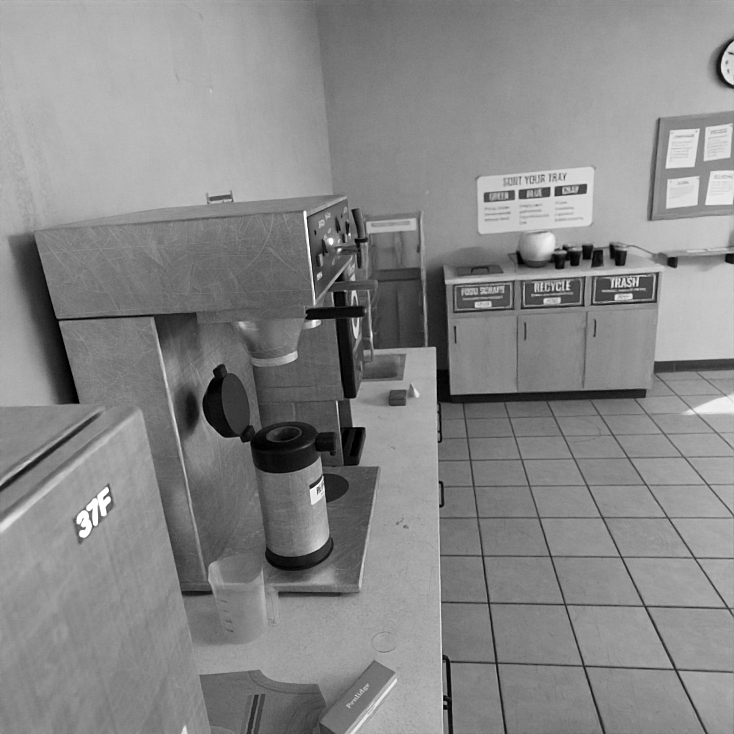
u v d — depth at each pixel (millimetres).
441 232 4569
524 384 4278
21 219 1117
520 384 4282
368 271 4735
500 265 4440
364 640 1149
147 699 511
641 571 2571
